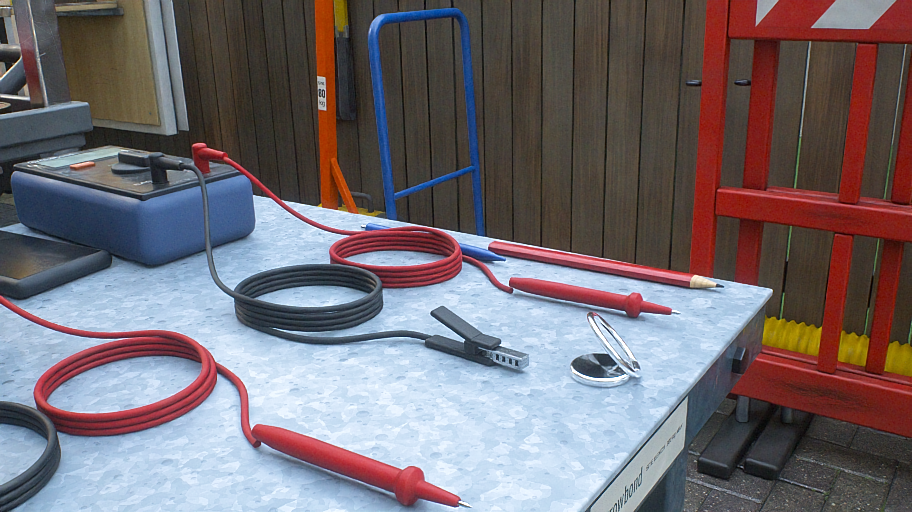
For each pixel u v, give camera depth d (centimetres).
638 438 36.0
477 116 253.8
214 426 38.0
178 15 321.3
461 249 59.3
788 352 177.3
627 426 37.0
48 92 80.3
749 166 168.8
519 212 255.0
